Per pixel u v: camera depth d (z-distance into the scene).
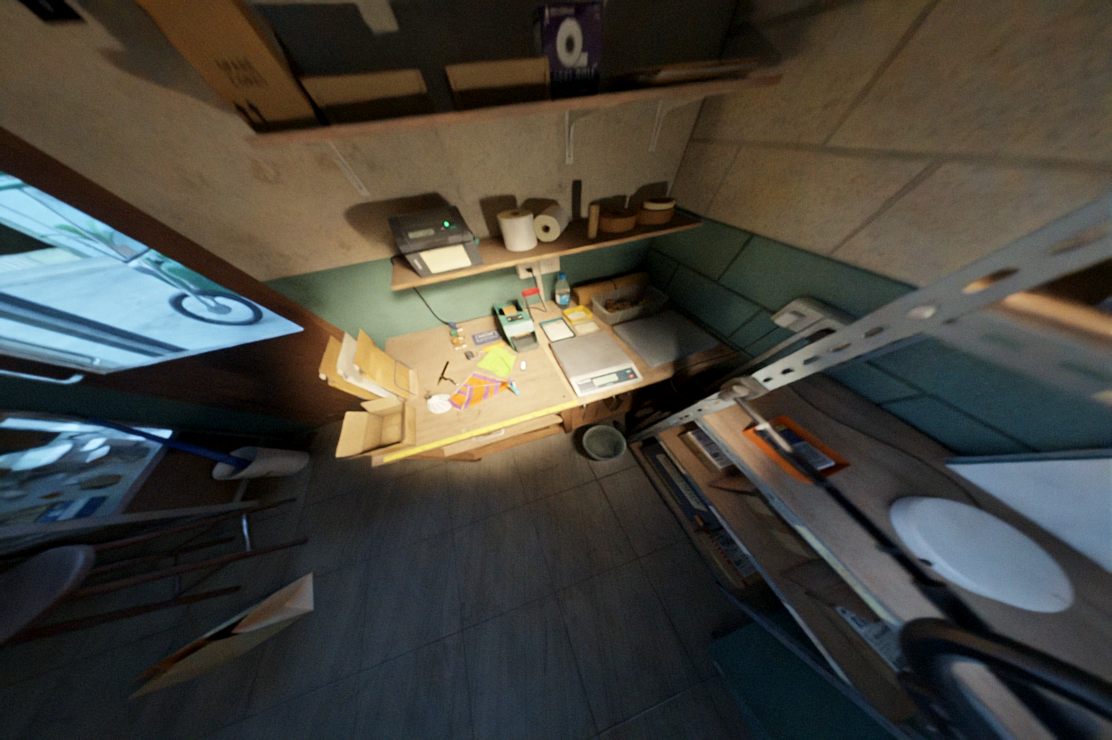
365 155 0.513
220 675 0.867
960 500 0.408
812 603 0.538
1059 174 0.293
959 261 0.379
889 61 0.362
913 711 0.439
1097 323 0.147
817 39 0.412
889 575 0.355
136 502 0.928
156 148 0.426
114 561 1.138
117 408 0.921
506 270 0.893
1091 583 0.334
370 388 0.648
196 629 0.955
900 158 0.388
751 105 0.527
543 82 0.392
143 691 0.736
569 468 1.259
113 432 1.118
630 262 1.056
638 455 1.192
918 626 0.232
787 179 0.523
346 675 0.844
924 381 0.466
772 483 0.448
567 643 0.853
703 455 0.723
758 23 0.467
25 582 0.643
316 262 0.672
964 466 0.426
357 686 0.826
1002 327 0.171
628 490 1.167
